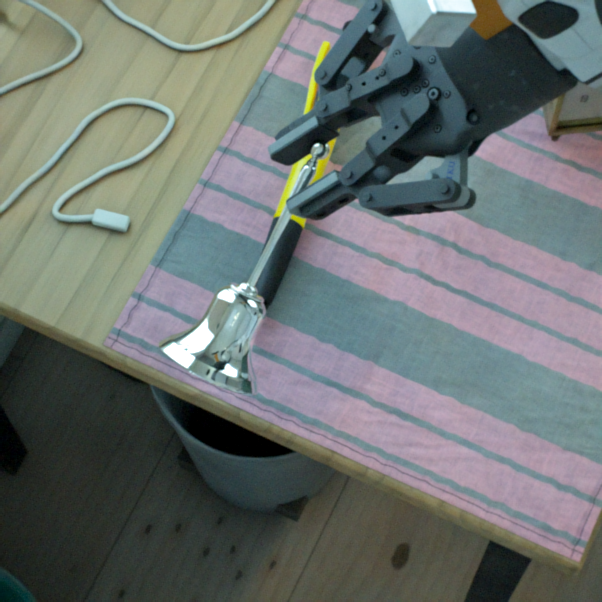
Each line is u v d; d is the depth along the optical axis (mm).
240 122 1193
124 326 1123
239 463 1573
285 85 1207
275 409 1096
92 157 1182
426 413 1094
